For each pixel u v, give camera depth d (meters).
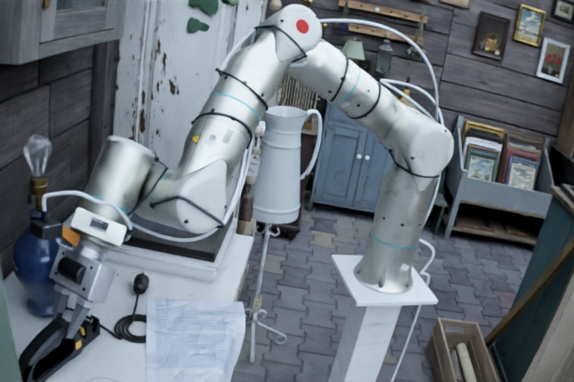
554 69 3.192
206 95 1.427
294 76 1.060
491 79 3.312
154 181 0.884
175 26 1.359
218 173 0.842
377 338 1.296
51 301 0.959
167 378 0.879
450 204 3.655
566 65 3.180
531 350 1.742
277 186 1.732
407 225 1.149
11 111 0.984
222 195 0.849
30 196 0.867
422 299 1.196
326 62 1.025
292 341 2.146
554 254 1.727
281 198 1.746
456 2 3.133
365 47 3.351
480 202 3.222
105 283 0.845
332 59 1.030
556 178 3.290
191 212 0.814
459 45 3.256
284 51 0.907
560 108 3.309
